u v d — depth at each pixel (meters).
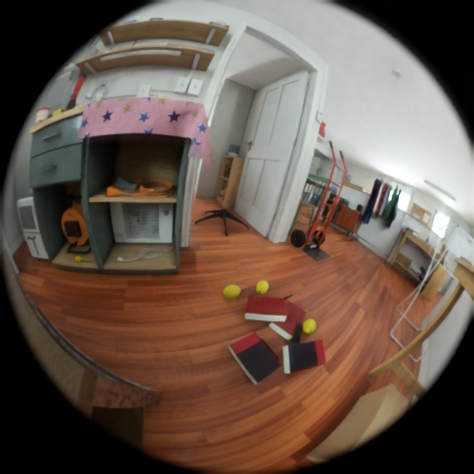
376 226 2.175
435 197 1.273
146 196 0.481
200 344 0.443
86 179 0.300
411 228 1.227
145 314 0.472
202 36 0.255
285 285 0.911
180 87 0.490
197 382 0.288
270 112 1.361
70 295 0.288
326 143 3.508
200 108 0.362
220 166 2.375
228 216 1.602
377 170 3.197
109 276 0.546
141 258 0.647
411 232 1.201
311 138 1.078
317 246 1.594
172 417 0.119
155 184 0.691
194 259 0.944
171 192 0.602
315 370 0.369
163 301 0.576
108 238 0.575
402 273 1.506
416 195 2.055
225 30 0.217
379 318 0.630
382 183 1.671
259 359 0.393
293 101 1.034
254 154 1.675
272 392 0.286
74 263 0.373
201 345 0.440
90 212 0.370
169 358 0.341
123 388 0.068
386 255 1.762
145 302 0.528
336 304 0.788
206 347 0.438
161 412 0.121
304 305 0.761
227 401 0.238
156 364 0.296
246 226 1.644
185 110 0.351
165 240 0.824
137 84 0.362
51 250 0.263
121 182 0.557
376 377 0.212
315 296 0.848
